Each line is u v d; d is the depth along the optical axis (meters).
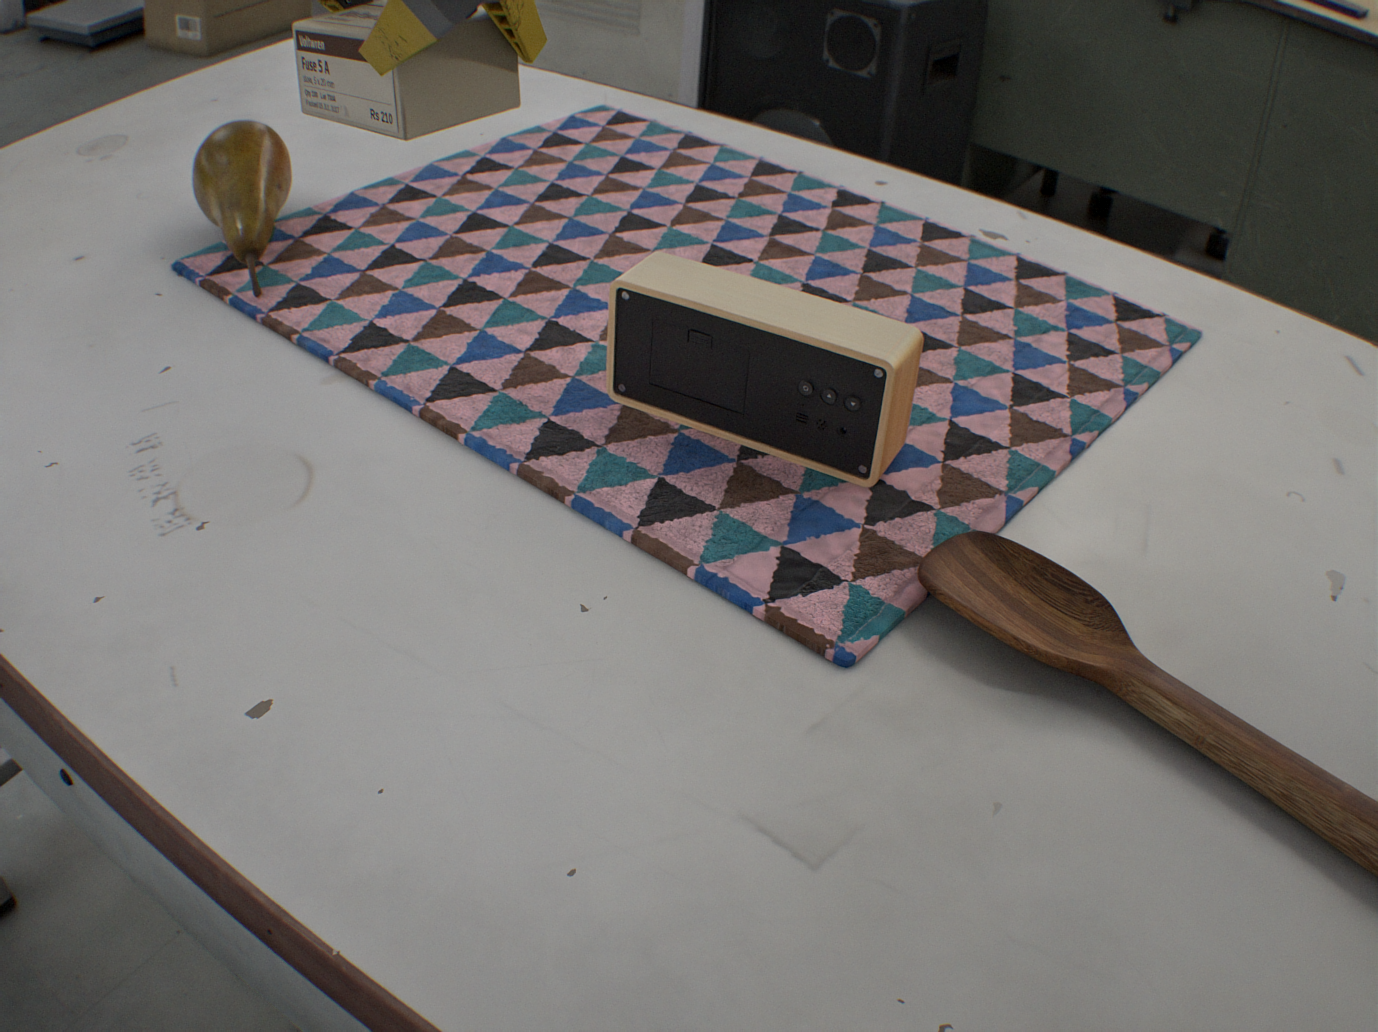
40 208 0.848
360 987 0.384
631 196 0.873
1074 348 0.741
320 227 0.811
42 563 0.531
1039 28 2.167
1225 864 0.442
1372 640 0.550
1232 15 1.940
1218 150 2.085
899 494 0.608
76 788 0.534
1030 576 0.553
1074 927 0.418
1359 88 1.867
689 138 0.974
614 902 0.418
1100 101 2.172
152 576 0.530
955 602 0.527
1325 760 0.486
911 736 0.488
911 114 2.053
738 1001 0.390
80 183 0.885
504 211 0.841
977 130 2.349
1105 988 0.398
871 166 0.964
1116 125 2.178
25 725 0.542
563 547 0.566
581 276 0.768
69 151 0.943
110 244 0.796
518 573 0.550
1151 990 0.397
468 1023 0.376
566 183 0.886
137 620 0.507
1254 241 2.128
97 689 0.473
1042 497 0.622
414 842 0.431
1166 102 2.098
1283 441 0.686
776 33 2.077
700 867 0.432
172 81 1.088
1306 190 2.020
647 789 0.459
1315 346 0.789
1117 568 0.581
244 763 0.452
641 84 2.891
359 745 0.465
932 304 0.771
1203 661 0.532
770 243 0.824
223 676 0.486
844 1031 0.383
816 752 0.479
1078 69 2.165
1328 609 0.566
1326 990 0.395
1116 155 2.208
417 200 0.851
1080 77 2.171
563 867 0.428
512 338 0.703
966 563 0.557
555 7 2.911
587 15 2.875
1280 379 0.746
